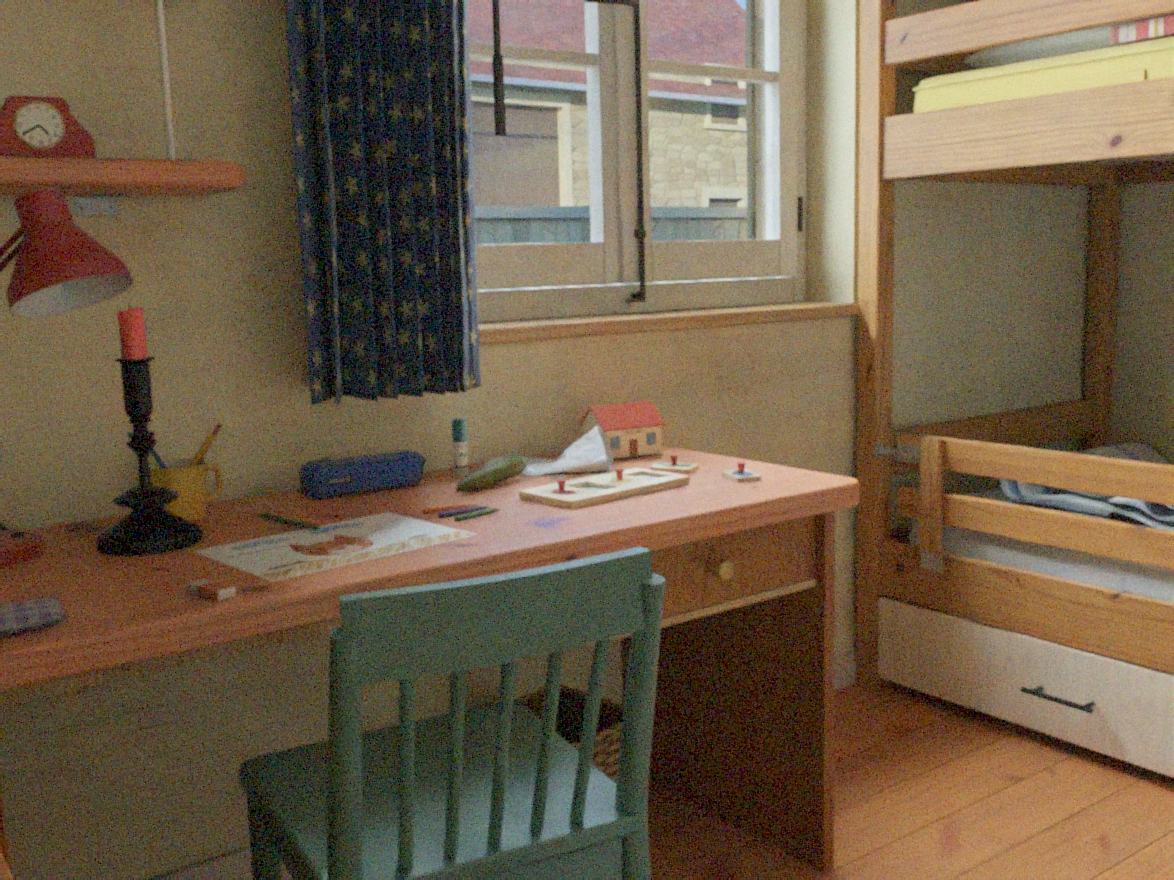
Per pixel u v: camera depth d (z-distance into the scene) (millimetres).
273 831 1285
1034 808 2131
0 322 1618
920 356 2809
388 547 1479
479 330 2050
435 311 1827
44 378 1659
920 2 2675
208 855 1879
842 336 2638
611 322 2219
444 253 1839
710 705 2117
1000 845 2003
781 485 1804
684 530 1610
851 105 2589
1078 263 3165
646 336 2302
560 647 1065
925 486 2526
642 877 1193
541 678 2237
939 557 2536
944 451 2498
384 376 1819
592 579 1078
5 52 1587
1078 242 3154
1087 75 2182
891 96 2539
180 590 1308
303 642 1938
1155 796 2163
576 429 2224
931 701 2649
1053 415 3068
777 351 2521
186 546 1507
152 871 1827
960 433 2839
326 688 1971
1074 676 2303
